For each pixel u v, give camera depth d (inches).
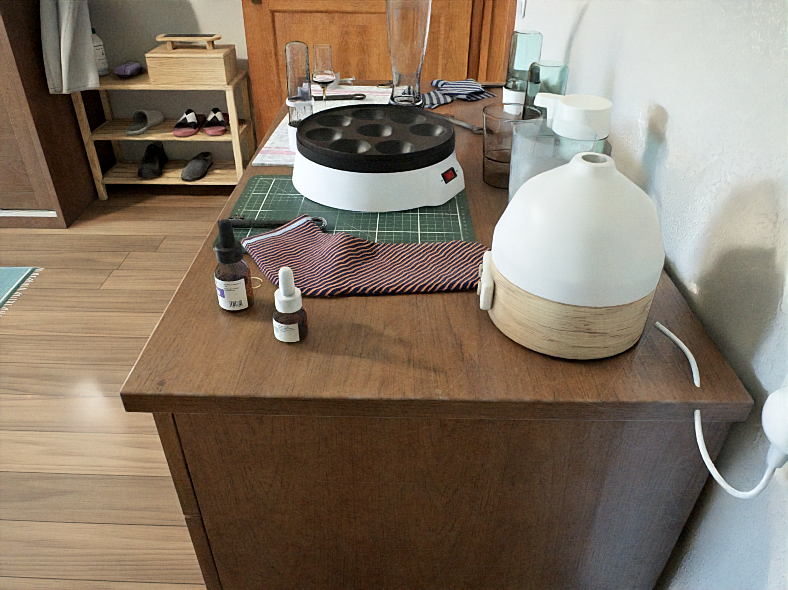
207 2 106.17
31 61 92.67
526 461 21.23
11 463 61.25
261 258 25.24
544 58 50.13
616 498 22.38
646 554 24.42
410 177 29.13
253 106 107.74
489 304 21.50
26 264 94.46
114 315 83.34
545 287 19.12
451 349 20.85
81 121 105.96
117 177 114.66
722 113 22.25
